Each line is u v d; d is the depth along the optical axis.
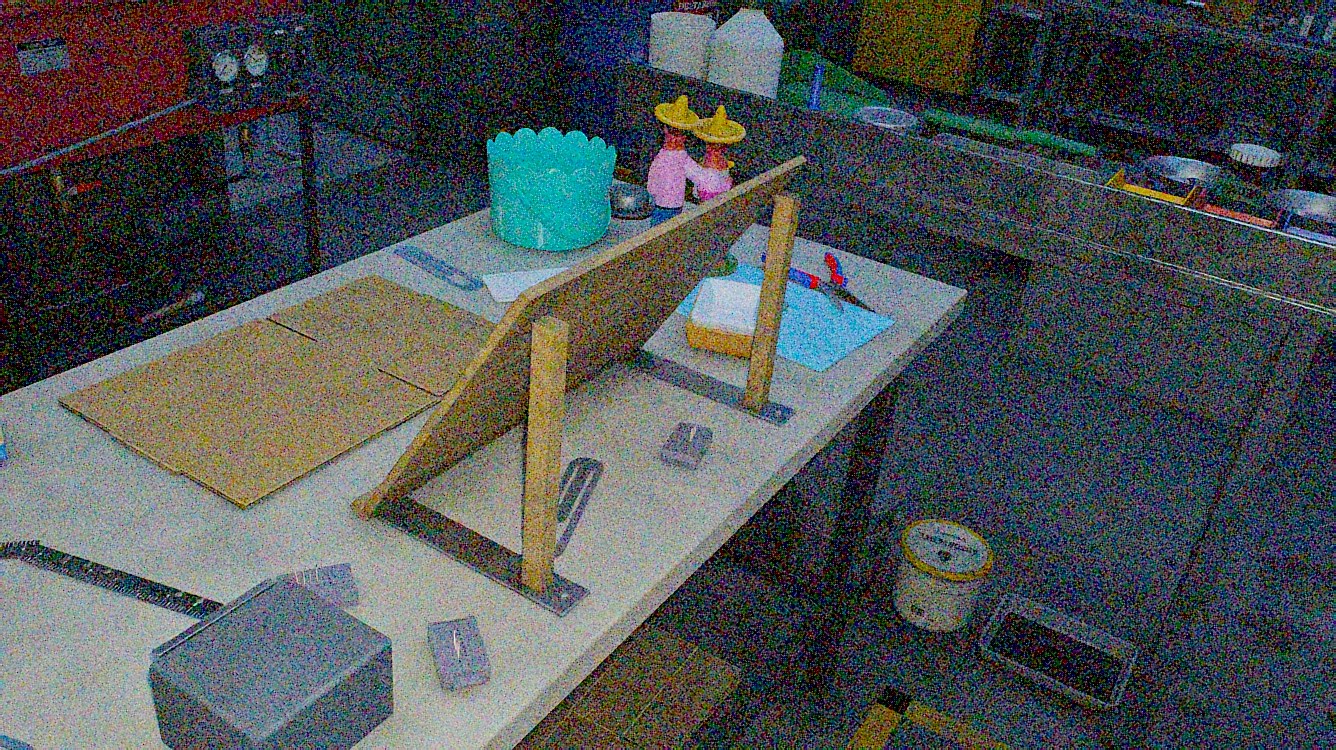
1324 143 5.196
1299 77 3.462
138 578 0.929
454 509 1.057
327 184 3.863
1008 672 2.070
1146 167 1.792
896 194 1.702
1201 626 2.242
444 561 0.990
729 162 1.549
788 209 1.150
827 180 1.756
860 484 1.742
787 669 1.708
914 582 2.116
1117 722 1.986
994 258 3.870
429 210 3.748
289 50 2.546
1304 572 2.436
